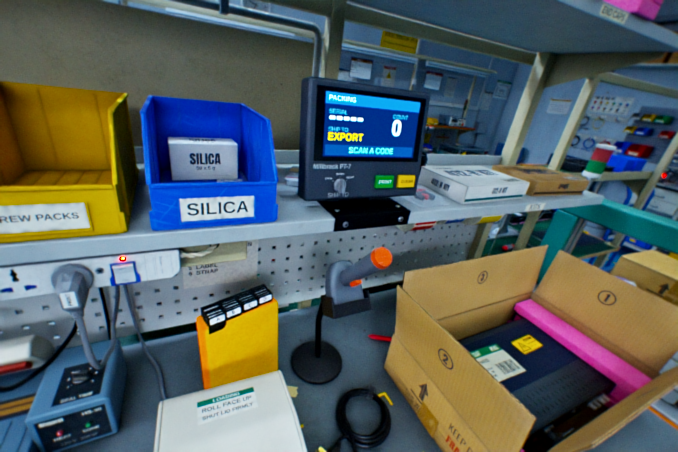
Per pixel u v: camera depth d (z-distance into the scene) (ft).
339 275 1.849
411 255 3.317
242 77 2.060
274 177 1.287
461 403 1.745
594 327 2.641
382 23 2.213
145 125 1.118
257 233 1.332
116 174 1.049
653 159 12.195
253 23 9.640
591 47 2.392
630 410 1.472
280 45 2.074
